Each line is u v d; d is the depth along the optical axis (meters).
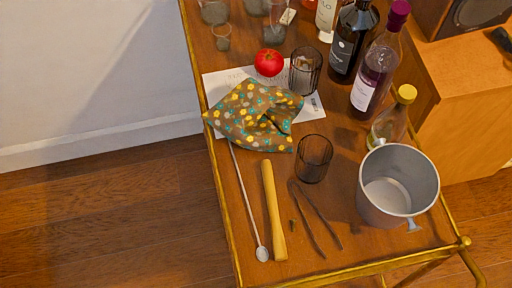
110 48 1.358
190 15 1.133
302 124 0.989
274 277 0.846
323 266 0.853
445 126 1.180
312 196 0.915
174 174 1.793
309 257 0.861
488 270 1.607
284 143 0.949
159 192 1.760
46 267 1.640
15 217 1.726
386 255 0.860
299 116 0.998
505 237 1.658
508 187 1.744
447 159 1.403
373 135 0.890
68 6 1.191
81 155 1.823
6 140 1.650
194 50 1.084
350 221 0.891
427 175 0.827
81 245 1.674
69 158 1.823
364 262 0.855
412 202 0.888
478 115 1.165
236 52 1.080
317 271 0.849
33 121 1.587
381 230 0.882
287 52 1.077
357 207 0.887
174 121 1.754
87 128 1.695
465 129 1.227
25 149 1.702
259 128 0.960
